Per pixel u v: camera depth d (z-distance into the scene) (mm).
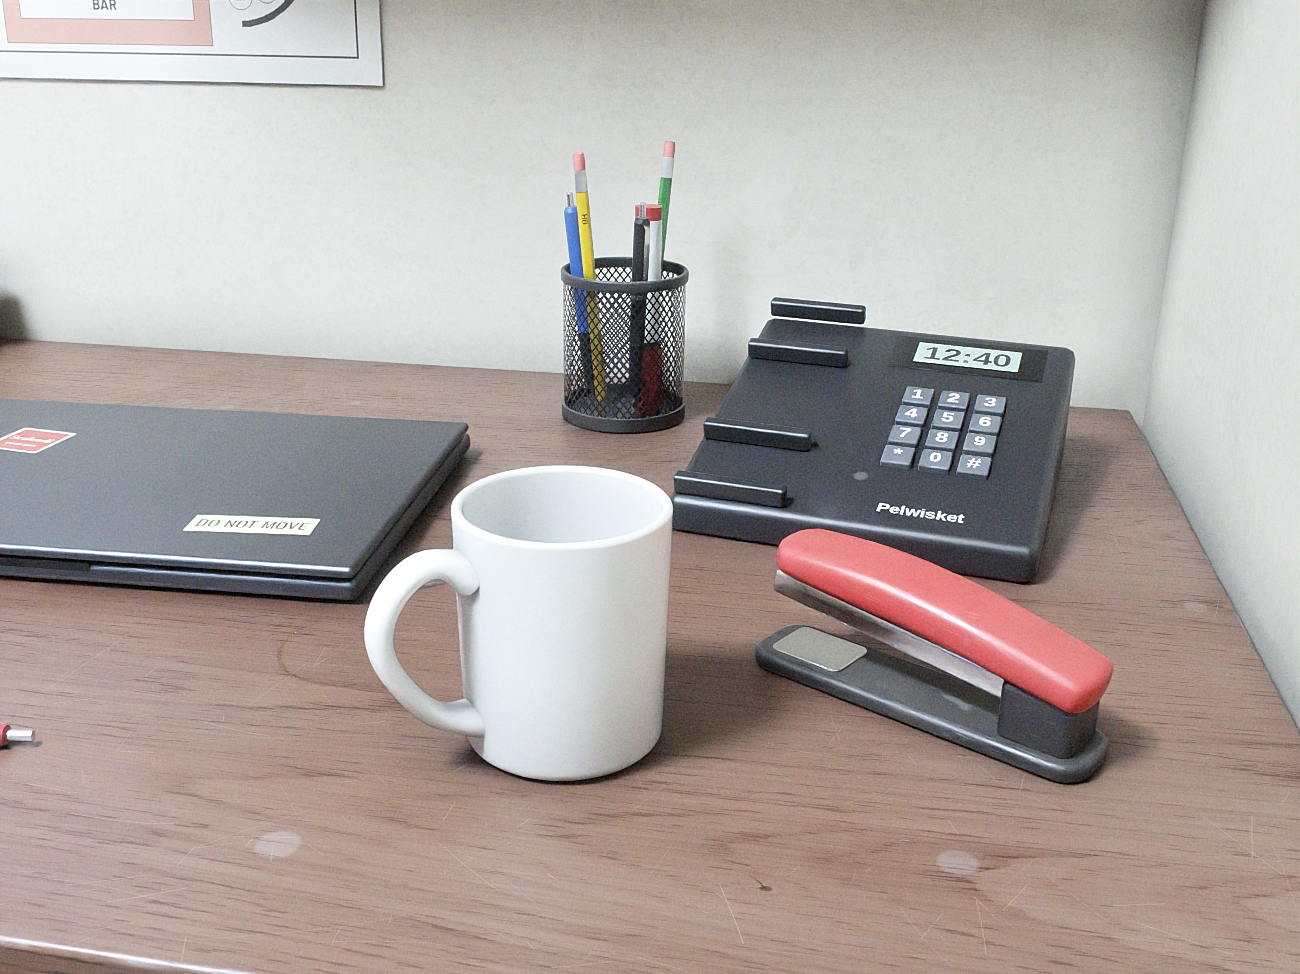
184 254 1011
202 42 949
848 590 530
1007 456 709
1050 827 467
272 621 605
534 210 953
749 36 887
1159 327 900
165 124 978
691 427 874
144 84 970
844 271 930
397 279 989
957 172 895
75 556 626
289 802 474
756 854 450
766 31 884
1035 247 903
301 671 563
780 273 939
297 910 419
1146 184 876
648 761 503
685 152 921
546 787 486
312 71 943
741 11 883
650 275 849
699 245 942
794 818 470
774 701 546
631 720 487
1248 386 678
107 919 413
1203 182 805
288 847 449
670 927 415
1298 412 596
